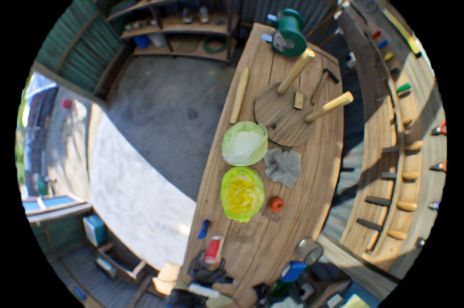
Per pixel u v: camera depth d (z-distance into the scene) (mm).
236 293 474
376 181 315
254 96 575
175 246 1294
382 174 276
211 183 534
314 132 572
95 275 461
